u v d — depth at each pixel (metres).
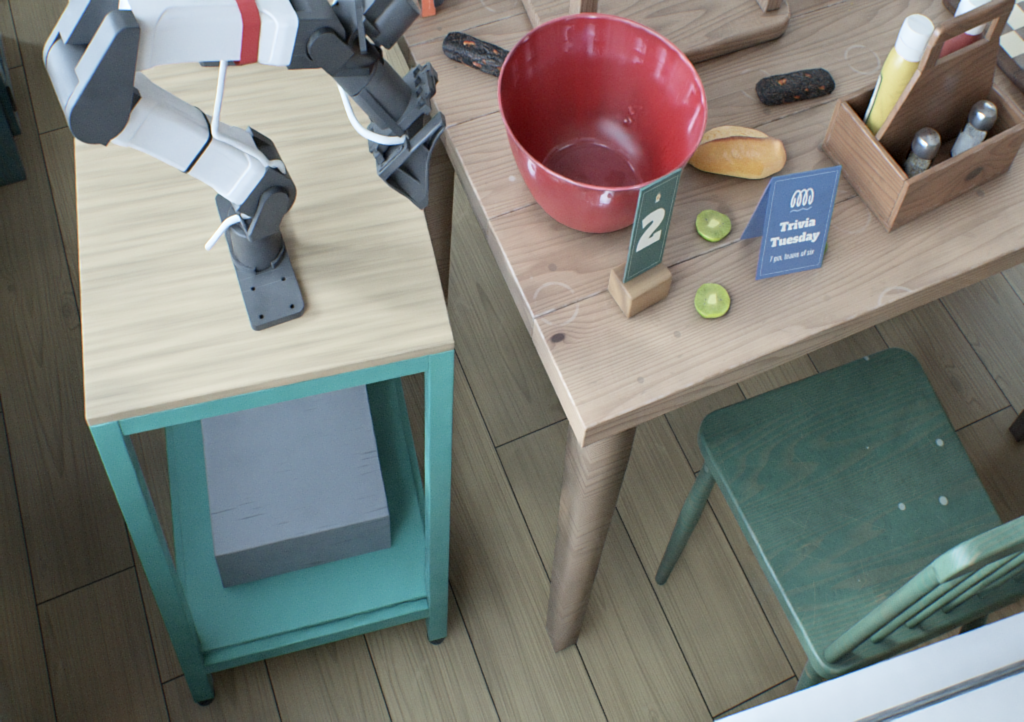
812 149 1.687
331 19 1.234
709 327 1.507
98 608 2.048
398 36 1.311
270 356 1.390
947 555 1.213
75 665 1.993
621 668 2.055
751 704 2.036
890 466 1.766
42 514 2.135
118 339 1.388
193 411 1.378
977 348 2.477
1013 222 1.638
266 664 2.016
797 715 1.134
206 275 1.446
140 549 1.561
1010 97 1.772
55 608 2.043
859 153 1.614
